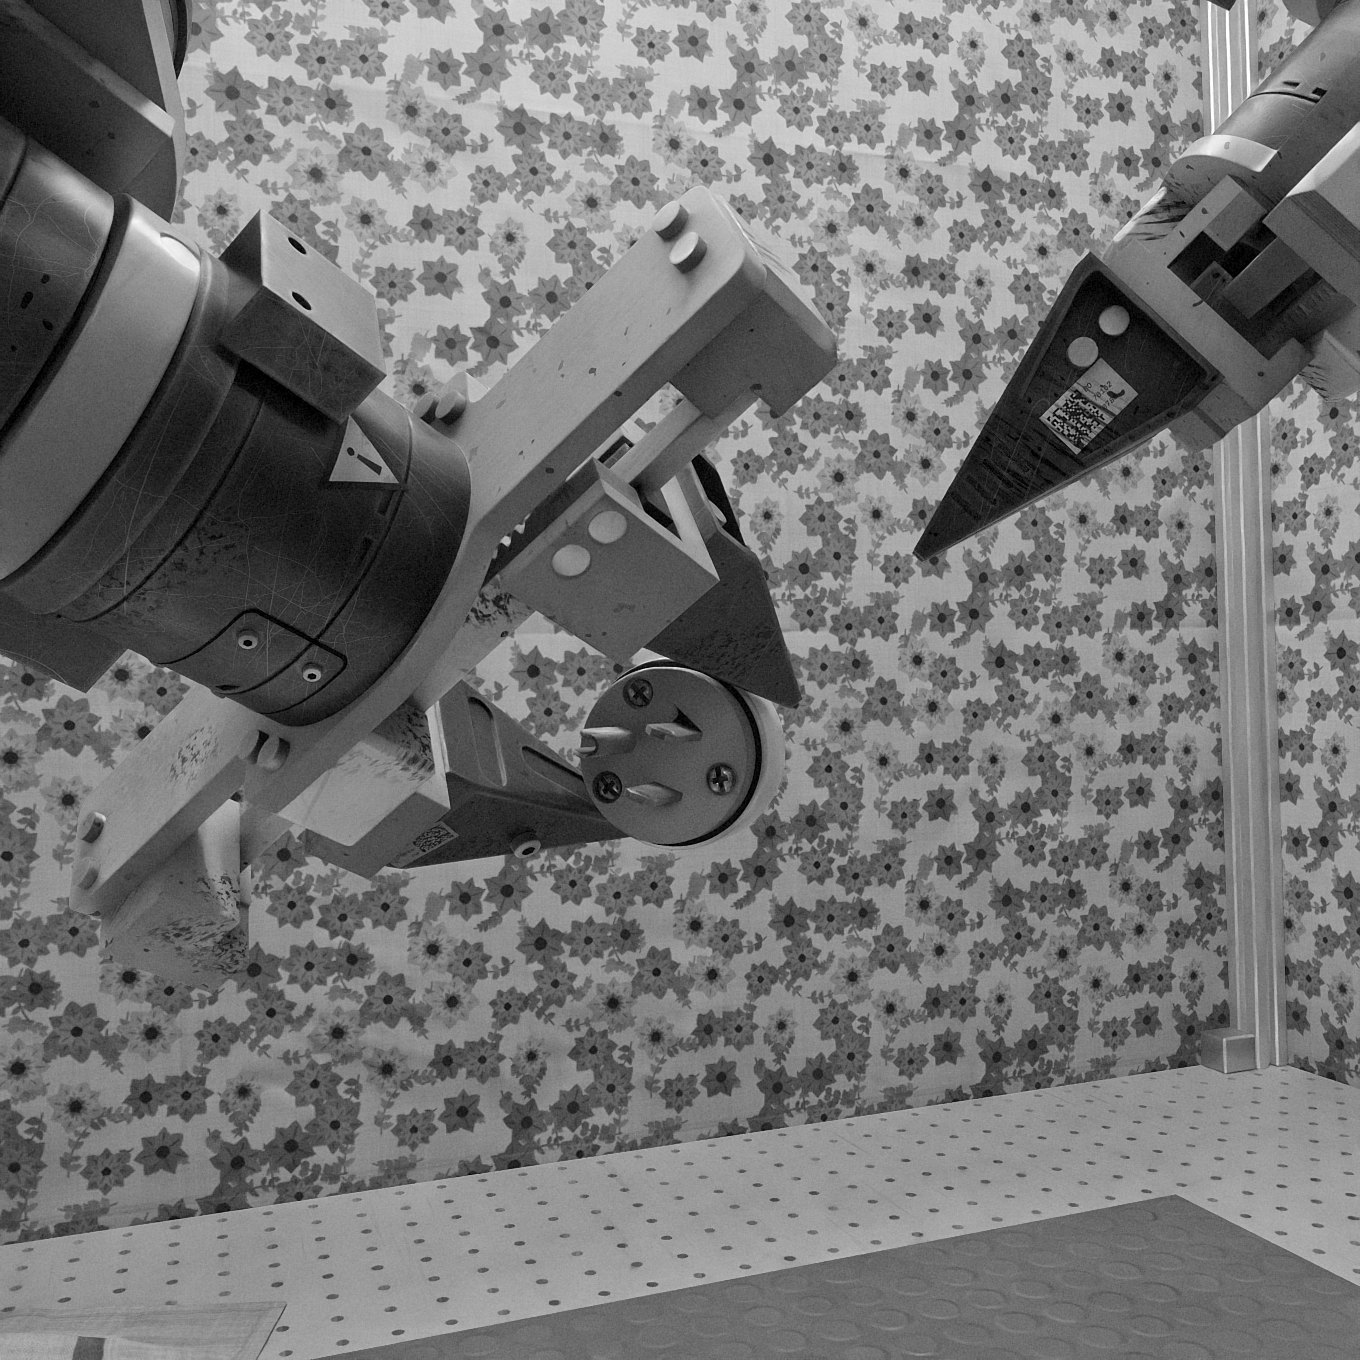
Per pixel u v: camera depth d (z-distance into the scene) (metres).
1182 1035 1.016
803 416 0.914
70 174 0.168
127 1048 0.760
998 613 0.965
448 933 0.825
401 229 0.821
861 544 0.928
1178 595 1.021
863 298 0.931
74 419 0.160
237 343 0.173
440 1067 0.822
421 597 0.195
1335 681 0.964
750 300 0.185
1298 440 0.991
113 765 0.760
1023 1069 0.967
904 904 0.935
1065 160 0.992
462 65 0.836
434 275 0.828
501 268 0.842
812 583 0.914
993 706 0.963
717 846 0.887
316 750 0.203
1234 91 1.010
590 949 0.856
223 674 0.194
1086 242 0.997
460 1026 0.826
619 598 0.210
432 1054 0.820
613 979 0.861
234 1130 0.780
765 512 0.903
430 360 0.826
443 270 0.830
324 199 0.805
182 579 0.178
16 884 0.742
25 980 0.743
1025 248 0.978
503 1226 0.745
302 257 0.185
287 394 0.181
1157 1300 0.626
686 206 0.199
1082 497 0.992
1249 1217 0.733
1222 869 1.032
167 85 0.193
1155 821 1.011
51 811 0.749
